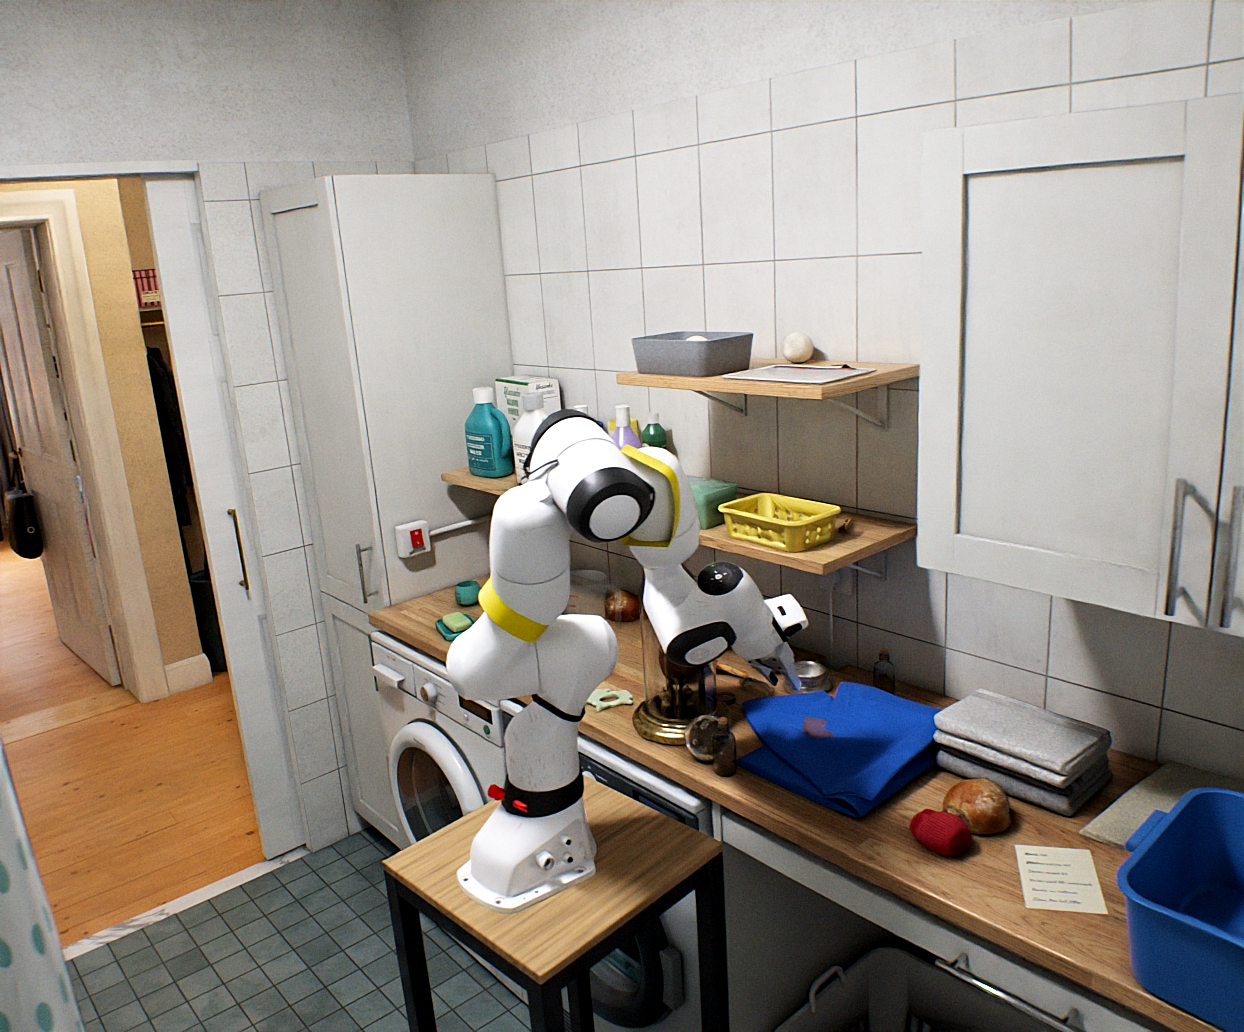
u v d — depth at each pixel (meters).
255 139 2.619
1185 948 1.041
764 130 1.921
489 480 2.487
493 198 2.633
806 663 1.988
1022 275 1.230
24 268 3.975
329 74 2.724
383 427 2.520
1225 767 1.501
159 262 2.556
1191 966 1.043
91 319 3.866
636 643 2.236
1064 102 1.474
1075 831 1.427
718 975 1.553
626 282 2.322
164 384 4.373
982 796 1.445
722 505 1.854
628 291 2.323
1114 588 1.219
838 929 1.963
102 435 3.970
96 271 3.872
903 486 1.855
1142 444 1.162
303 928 2.703
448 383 2.627
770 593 2.184
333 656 2.966
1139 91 1.386
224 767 3.638
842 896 1.468
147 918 2.777
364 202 2.394
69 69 2.294
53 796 3.492
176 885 2.930
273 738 2.975
